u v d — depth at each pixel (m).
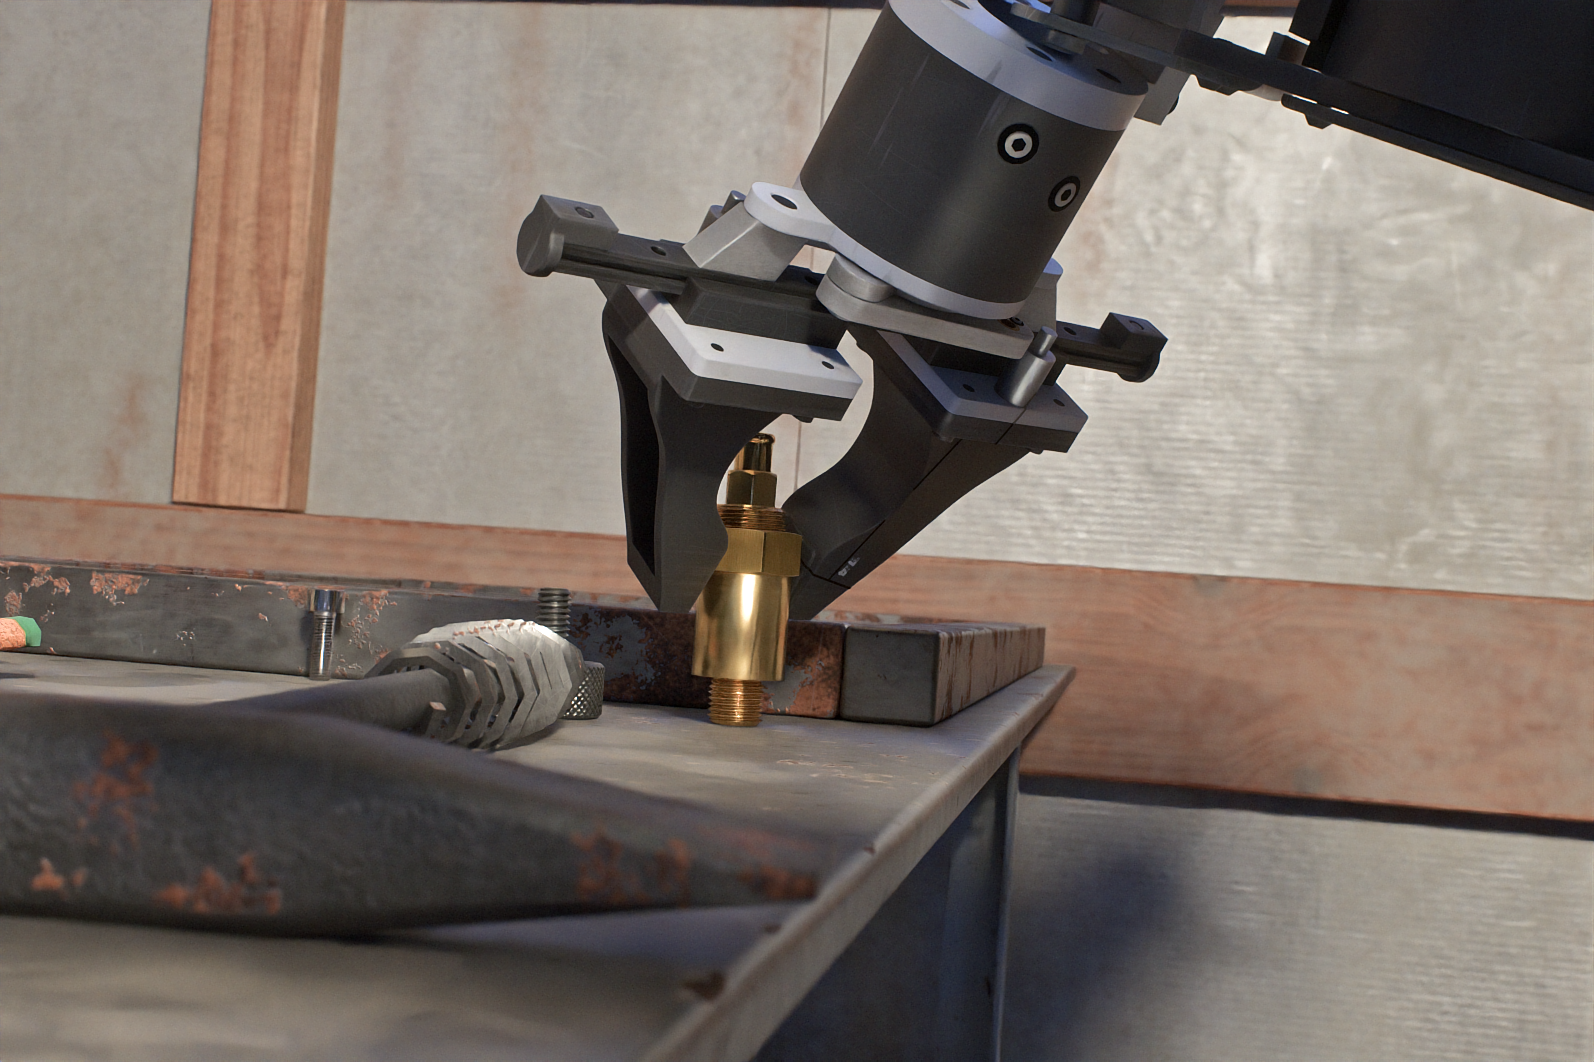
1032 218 0.404
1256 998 1.326
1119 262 1.361
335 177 1.460
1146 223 1.359
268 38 1.431
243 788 0.161
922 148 0.395
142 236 1.484
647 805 0.168
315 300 1.440
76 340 1.489
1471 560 1.314
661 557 0.443
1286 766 1.290
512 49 1.441
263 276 1.424
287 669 0.541
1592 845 1.294
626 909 0.156
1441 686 1.275
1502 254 1.319
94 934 0.160
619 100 1.426
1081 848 1.349
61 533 1.442
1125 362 0.487
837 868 0.232
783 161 1.404
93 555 1.437
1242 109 1.351
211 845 0.161
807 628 0.517
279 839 0.160
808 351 0.420
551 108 1.434
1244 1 1.340
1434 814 1.311
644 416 0.440
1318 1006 1.319
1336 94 0.357
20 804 0.162
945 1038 1.246
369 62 1.459
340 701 0.268
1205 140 1.354
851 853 0.246
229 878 0.160
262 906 0.160
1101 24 0.429
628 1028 0.140
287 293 1.420
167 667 0.538
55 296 1.494
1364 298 1.332
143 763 0.161
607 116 1.427
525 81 1.438
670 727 0.445
